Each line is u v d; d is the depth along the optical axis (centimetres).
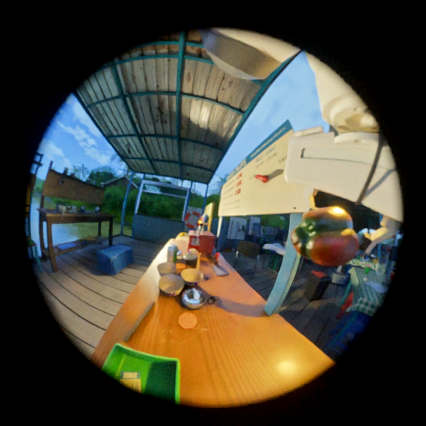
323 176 5.5
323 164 5.1
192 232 85.2
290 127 17.1
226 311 20.4
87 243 75.0
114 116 53.2
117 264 86.5
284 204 22.8
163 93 48.8
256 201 36.6
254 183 39.1
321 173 5.7
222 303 23.9
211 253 76.0
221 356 6.4
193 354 6.4
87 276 41.0
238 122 102.3
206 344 9.2
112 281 63.7
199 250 74.7
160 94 49.1
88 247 86.1
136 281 87.7
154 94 46.3
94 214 85.7
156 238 264.5
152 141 144.3
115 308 35.7
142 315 11.6
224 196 78.8
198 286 31.8
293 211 19.6
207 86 49.2
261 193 33.9
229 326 14.7
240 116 90.6
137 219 244.5
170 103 69.8
